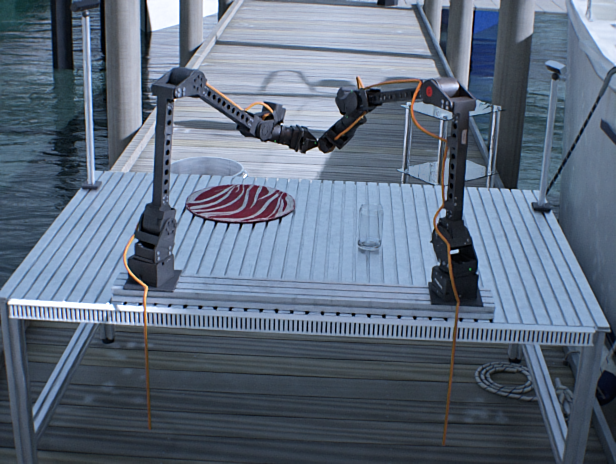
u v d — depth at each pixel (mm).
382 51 9652
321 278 2883
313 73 8618
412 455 3283
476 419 3502
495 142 4637
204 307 2680
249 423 3435
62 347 3889
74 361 3352
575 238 5491
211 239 3135
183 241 3140
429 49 9852
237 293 2674
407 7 12404
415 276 2918
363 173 6065
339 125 3042
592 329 2634
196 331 4064
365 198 3539
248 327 2657
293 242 3131
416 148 6601
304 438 3360
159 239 2650
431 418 3502
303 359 3877
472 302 2656
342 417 3492
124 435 3331
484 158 6398
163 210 2678
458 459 3267
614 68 4412
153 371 3744
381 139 6770
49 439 3284
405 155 4633
